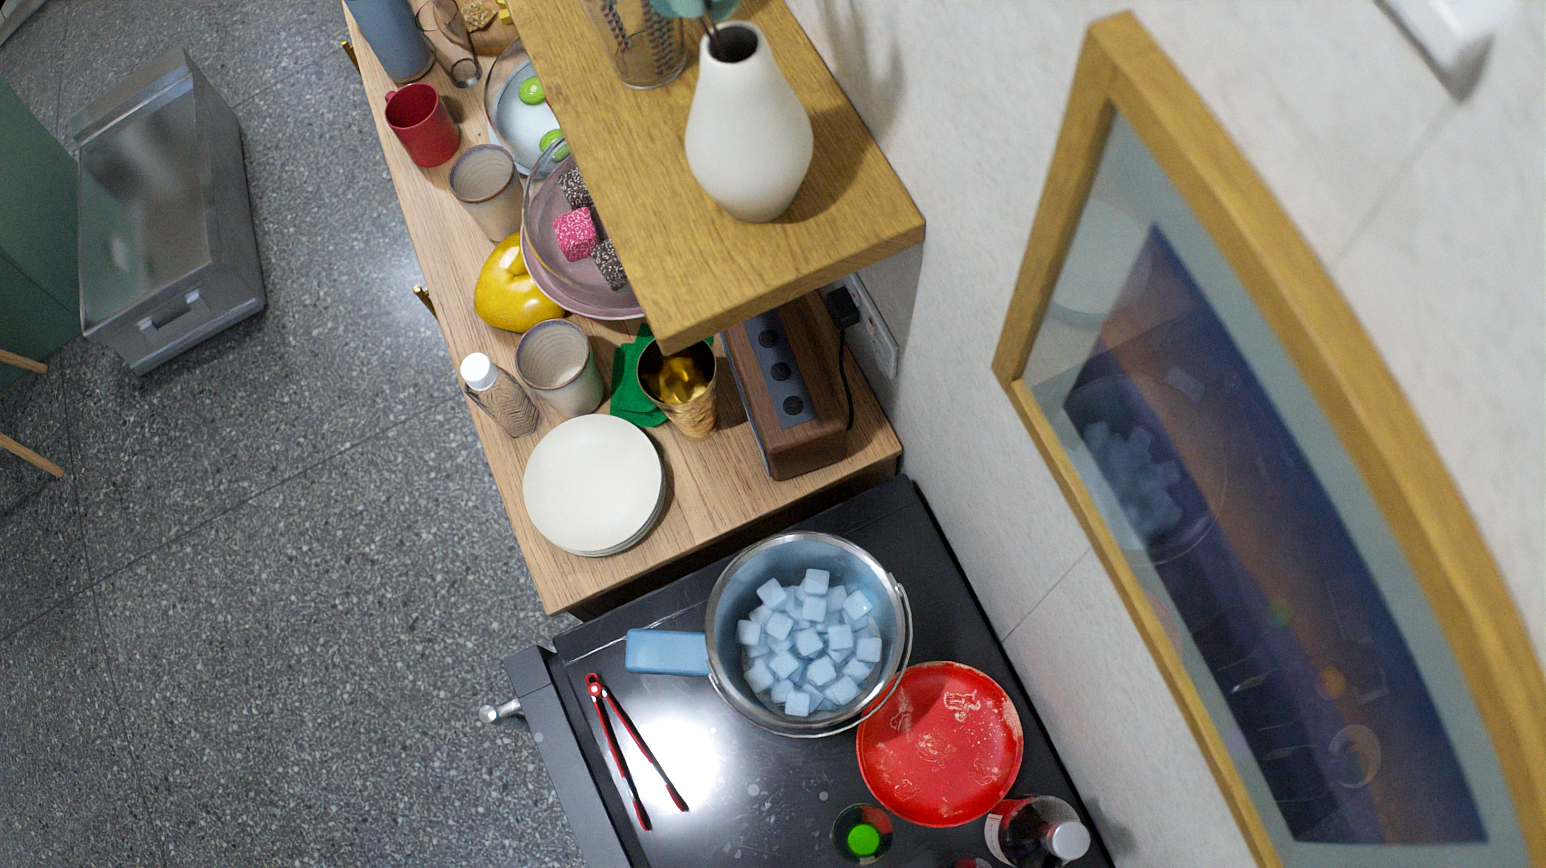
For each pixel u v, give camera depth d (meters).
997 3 0.481
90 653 2.081
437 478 2.174
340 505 2.167
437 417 2.221
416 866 1.905
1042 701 1.092
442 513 2.147
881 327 1.024
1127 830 0.958
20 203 2.081
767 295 0.746
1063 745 1.082
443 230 1.349
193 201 2.119
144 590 2.126
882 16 0.639
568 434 1.199
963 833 1.065
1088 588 0.768
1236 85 0.334
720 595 0.988
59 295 2.206
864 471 1.224
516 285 1.246
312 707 2.022
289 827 1.938
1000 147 0.564
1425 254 0.277
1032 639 1.015
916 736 1.093
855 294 1.043
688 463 1.220
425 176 1.381
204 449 2.233
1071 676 0.927
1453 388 0.289
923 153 0.692
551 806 1.937
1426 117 0.249
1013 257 0.624
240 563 2.135
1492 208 0.238
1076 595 0.806
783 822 1.081
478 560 2.109
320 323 2.320
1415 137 0.258
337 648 2.062
